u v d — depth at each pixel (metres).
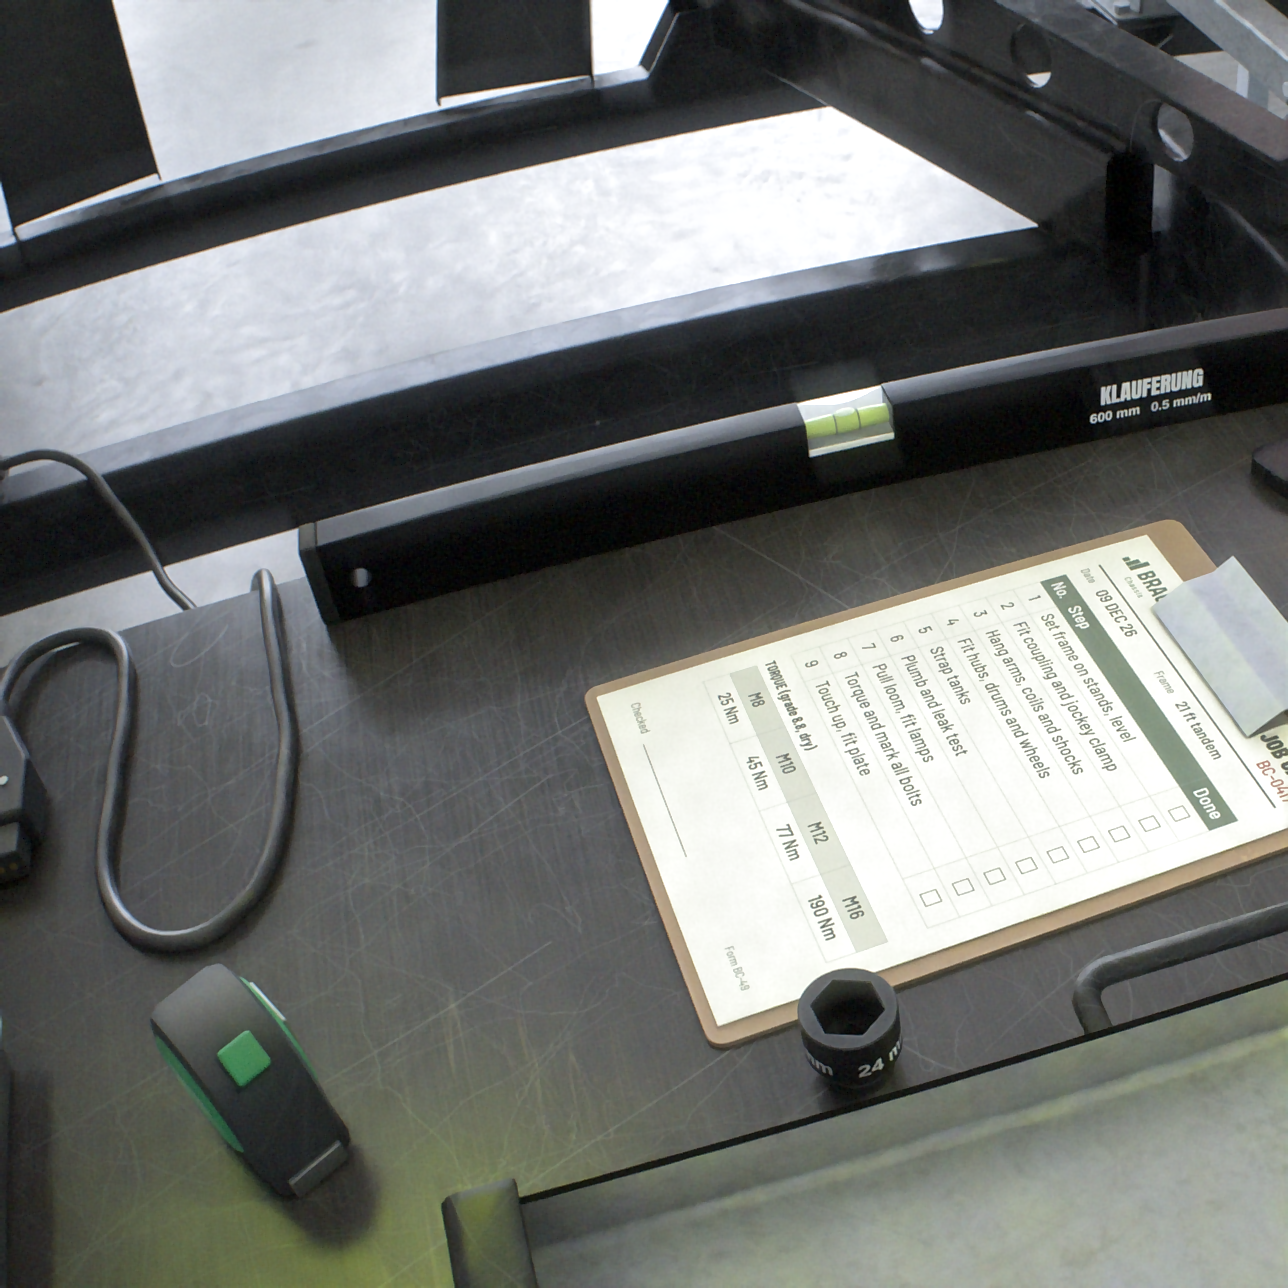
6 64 1.499
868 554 0.886
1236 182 1.172
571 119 1.653
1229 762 0.780
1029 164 1.322
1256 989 0.558
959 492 0.922
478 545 0.853
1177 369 0.938
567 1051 0.674
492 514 0.843
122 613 1.730
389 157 1.602
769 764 0.777
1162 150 1.219
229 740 0.794
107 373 2.072
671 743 0.786
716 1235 0.528
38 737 0.796
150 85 2.780
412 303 2.153
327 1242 0.610
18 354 2.124
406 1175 0.632
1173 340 0.935
